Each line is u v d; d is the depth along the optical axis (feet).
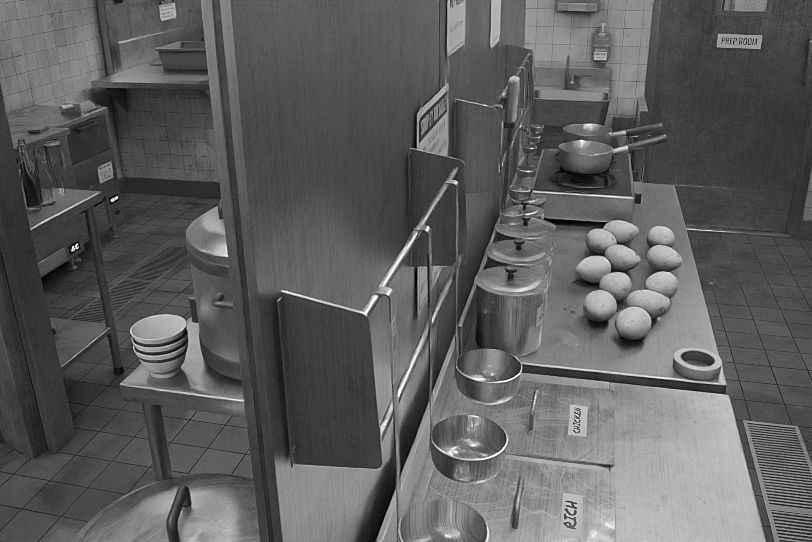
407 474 4.248
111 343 10.622
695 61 14.654
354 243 3.258
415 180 4.125
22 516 8.138
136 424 9.699
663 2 14.294
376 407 2.550
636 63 14.729
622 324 6.019
